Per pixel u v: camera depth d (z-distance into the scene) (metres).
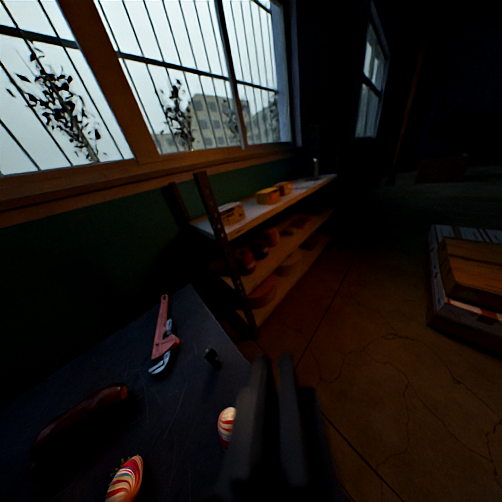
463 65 4.244
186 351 0.328
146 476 0.183
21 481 0.194
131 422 0.234
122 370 0.314
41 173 0.565
